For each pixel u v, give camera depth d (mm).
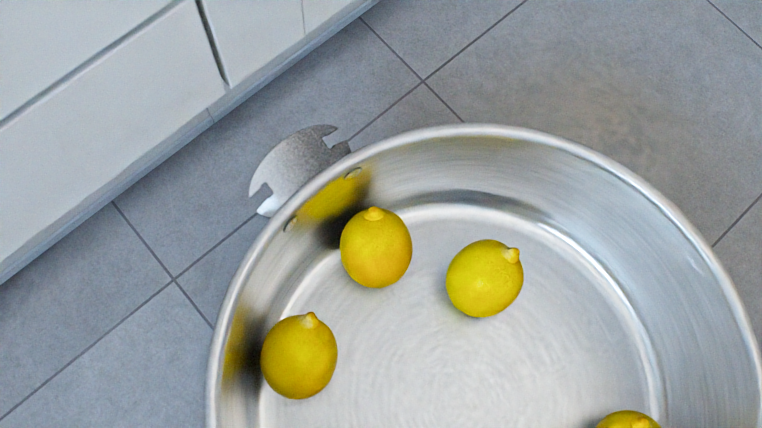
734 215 646
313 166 489
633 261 571
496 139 510
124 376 578
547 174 547
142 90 420
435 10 703
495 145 520
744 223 644
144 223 621
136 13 359
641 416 518
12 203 411
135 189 630
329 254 614
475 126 504
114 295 599
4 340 583
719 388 498
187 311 597
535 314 605
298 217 495
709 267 481
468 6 706
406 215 628
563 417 578
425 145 510
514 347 595
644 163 659
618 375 591
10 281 599
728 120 677
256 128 654
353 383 580
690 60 697
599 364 593
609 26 706
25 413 565
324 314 597
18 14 304
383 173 536
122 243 614
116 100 409
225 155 644
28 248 592
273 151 479
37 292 597
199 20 407
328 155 494
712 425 503
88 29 343
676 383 565
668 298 549
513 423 575
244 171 640
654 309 577
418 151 518
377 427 570
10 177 391
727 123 676
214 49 455
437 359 589
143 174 632
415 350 591
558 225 621
